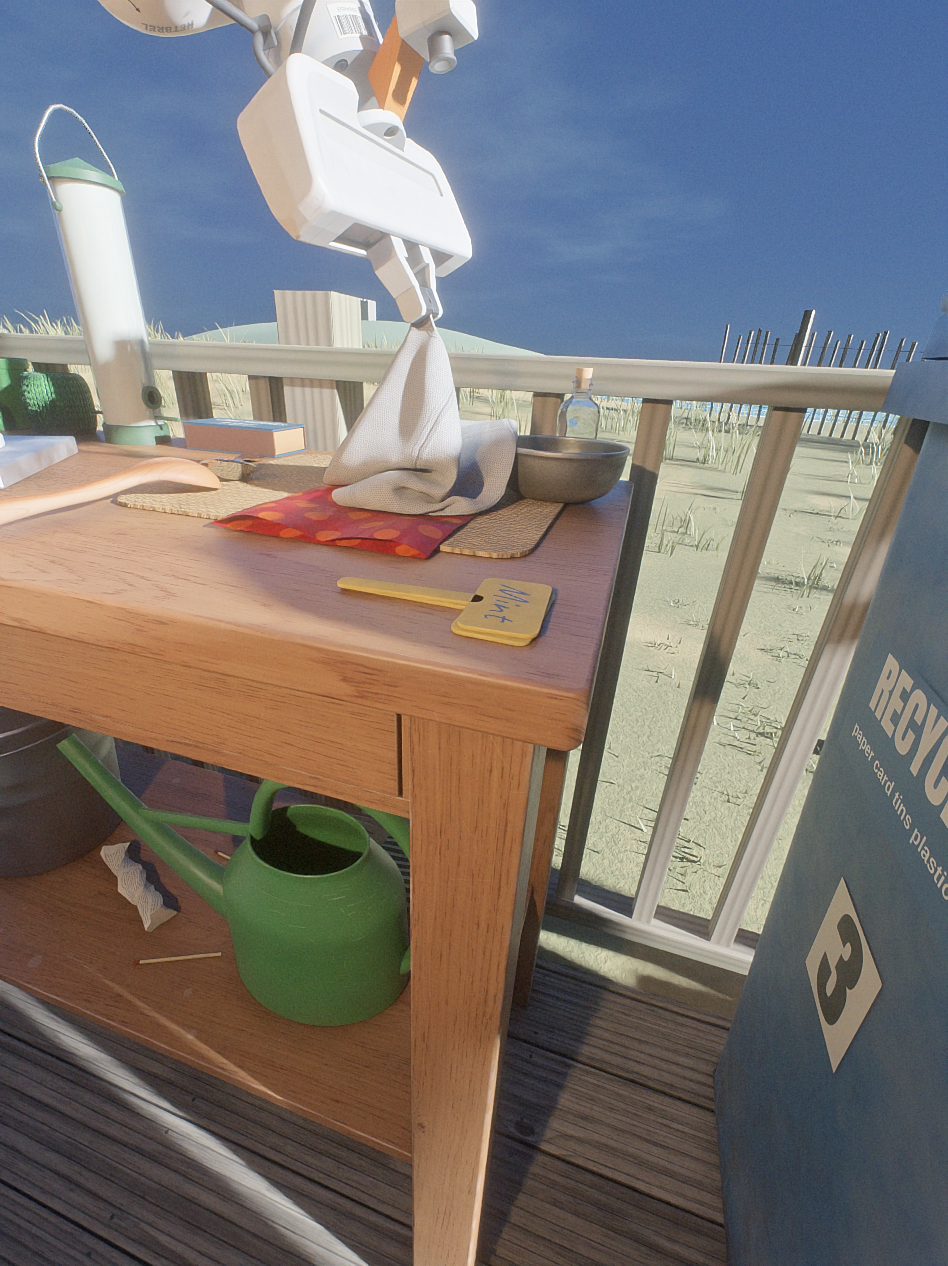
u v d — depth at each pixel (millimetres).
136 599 250
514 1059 839
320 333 633
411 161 384
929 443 438
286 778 325
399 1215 678
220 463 426
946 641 379
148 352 636
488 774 249
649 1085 816
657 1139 758
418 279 397
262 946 549
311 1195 693
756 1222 571
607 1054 847
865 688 489
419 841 283
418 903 305
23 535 327
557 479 421
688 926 901
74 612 258
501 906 285
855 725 499
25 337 754
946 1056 322
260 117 291
